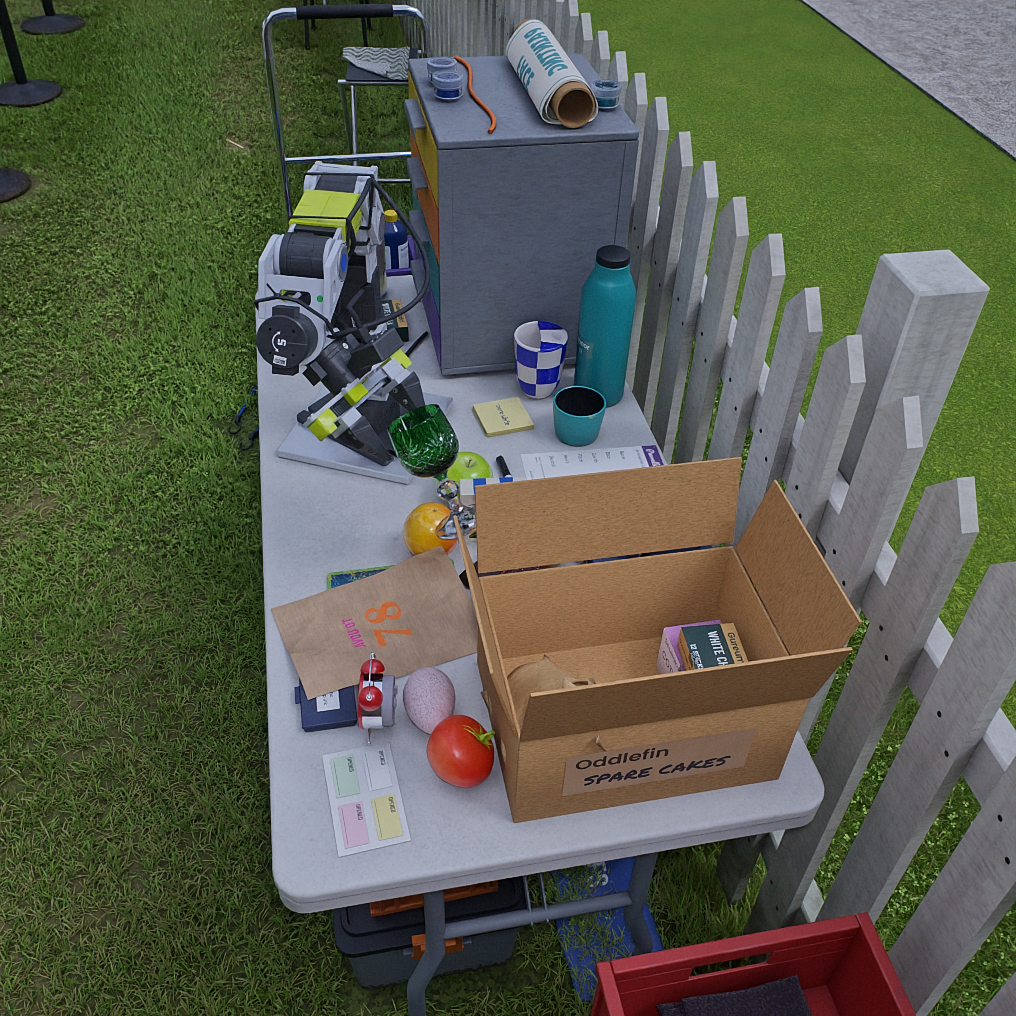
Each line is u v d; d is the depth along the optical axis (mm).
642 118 1722
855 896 1241
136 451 2603
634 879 1270
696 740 1017
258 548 2340
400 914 1523
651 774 1044
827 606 992
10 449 2592
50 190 3669
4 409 2715
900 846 1121
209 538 2376
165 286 3176
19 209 3548
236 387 2803
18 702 2014
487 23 2925
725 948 1033
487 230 1479
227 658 2113
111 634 2151
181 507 2431
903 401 1018
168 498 2474
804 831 1367
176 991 1605
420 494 1436
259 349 1078
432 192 1481
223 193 3690
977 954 1674
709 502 1128
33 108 4215
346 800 1069
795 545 1049
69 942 1665
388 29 5002
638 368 1859
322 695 1154
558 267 1545
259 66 4692
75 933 1673
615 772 1027
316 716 1133
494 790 1085
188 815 1830
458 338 1595
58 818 1806
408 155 2766
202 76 4537
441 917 1221
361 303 1353
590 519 1107
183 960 1638
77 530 2378
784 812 1079
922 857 1822
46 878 1735
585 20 1967
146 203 3600
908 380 1151
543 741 964
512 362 1648
